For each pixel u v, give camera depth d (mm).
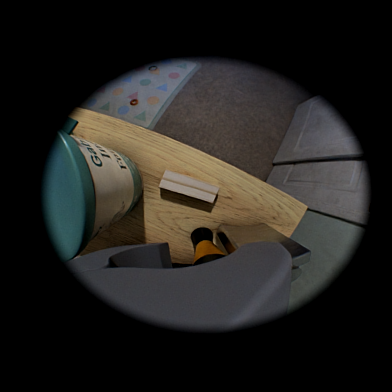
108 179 91
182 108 959
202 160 192
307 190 708
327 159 641
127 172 132
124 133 165
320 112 745
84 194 60
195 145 1037
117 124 160
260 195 218
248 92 1013
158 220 197
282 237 165
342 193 486
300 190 761
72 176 55
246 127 1076
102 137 160
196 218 206
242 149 1107
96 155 84
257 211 222
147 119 925
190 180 179
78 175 56
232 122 1048
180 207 199
